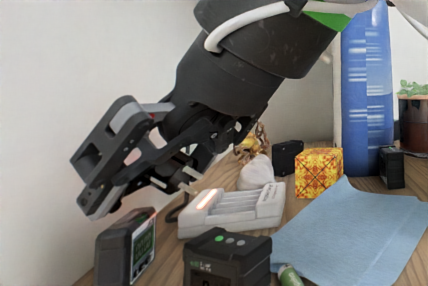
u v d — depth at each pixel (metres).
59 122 0.261
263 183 0.484
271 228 0.367
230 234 0.240
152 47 0.416
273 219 0.368
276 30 0.202
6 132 0.216
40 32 0.244
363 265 0.281
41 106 0.244
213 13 0.201
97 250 0.249
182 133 0.228
